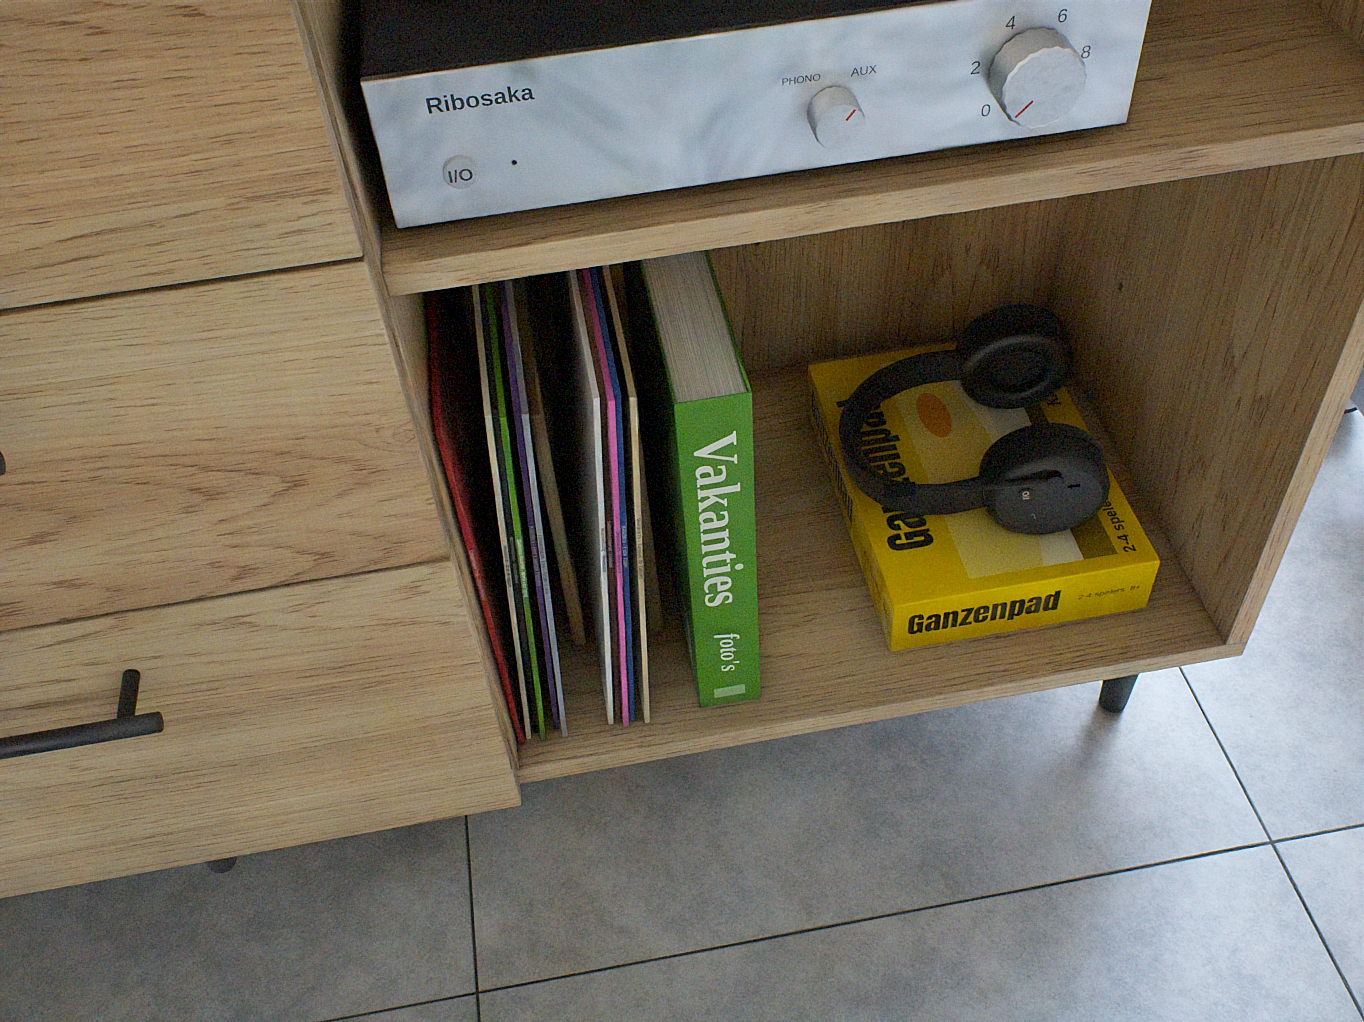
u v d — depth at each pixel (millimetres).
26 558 687
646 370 945
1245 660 1124
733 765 1082
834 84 612
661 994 956
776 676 983
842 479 1064
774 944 977
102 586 711
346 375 637
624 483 786
